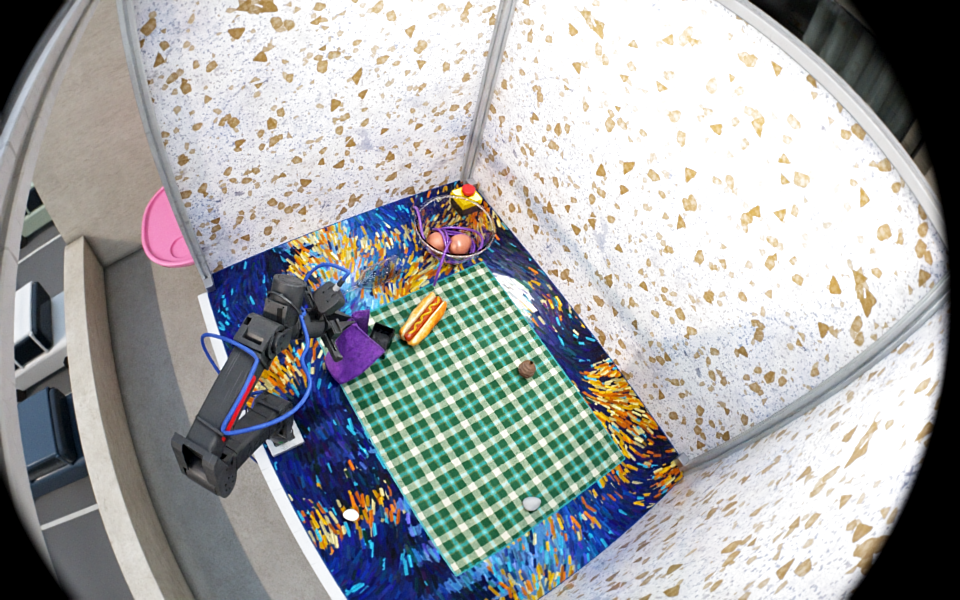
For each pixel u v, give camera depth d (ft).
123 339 6.082
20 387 19.418
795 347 2.225
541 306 4.158
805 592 0.740
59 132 4.189
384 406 3.426
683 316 3.049
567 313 4.162
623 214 3.216
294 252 4.051
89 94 4.196
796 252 2.042
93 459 4.084
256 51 2.429
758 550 1.251
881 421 1.126
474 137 4.306
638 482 3.362
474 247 4.325
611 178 3.173
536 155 3.796
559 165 3.603
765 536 1.308
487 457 3.331
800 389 2.250
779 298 2.252
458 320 3.940
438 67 3.447
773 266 2.226
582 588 2.421
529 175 3.993
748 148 2.090
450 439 3.367
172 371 6.026
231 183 3.180
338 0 2.457
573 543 3.030
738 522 1.670
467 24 3.200
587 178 3.391
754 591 0.998
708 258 2.672
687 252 2.817
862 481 0.952
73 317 5.032
